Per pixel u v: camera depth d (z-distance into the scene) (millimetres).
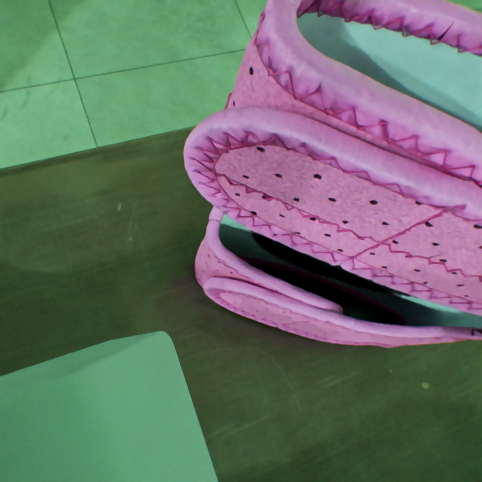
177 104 1354
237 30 1481
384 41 112
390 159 98
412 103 91
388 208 112
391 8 99
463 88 125
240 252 299
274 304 237
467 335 229
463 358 327
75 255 289
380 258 141
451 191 97
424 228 115
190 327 292
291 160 109
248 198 136
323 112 97
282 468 279
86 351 74
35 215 291
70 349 272
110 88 1321
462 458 305
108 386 62
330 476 284
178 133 330
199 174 133
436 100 132
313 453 285
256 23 1507
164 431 73
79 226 295
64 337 274
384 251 136
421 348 322
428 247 124
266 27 93
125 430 63
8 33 1302
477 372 326
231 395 285
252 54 101
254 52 100
